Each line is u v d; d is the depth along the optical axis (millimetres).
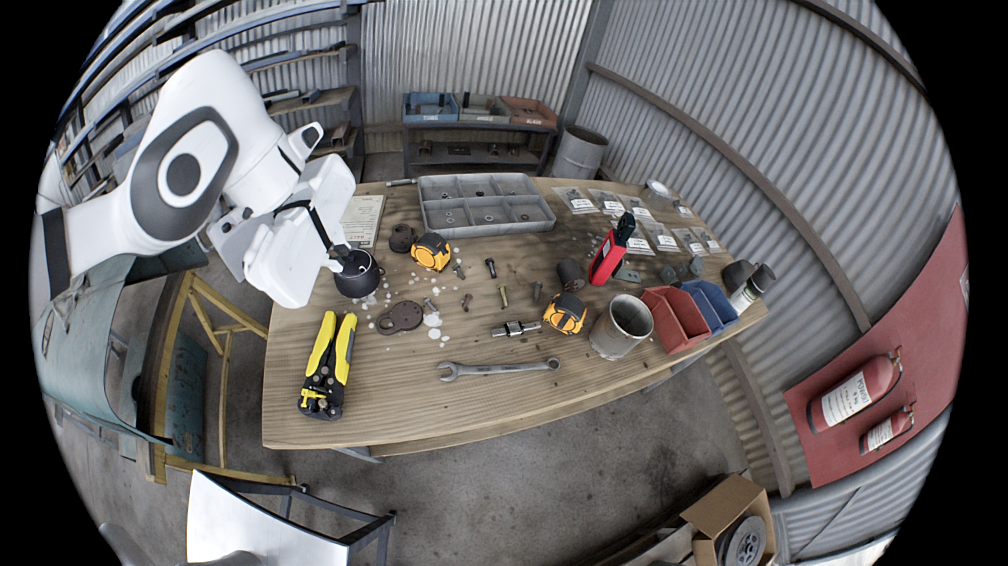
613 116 2162
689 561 622
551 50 2104
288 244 253
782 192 984
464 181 844
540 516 979
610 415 1327
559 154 2146
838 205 664
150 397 348
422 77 2072
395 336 517
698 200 1563
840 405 510
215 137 126
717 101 1208
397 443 864
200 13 481
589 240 789
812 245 803
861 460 340
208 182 130
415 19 1611
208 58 96
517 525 944
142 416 299
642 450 1217
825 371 711
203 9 450
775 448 934
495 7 1678
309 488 851
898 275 337
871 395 358
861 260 568
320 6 936
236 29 751
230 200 1363
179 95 88
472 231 693
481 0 1596
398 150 2576
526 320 590
